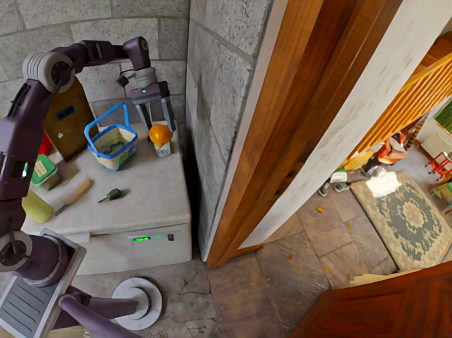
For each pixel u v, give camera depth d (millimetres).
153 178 663
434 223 1970
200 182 796
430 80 1039
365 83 288
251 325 1025
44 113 219
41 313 229
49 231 340
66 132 571
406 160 3118
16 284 241
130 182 632
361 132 434
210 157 534
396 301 549
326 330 760
